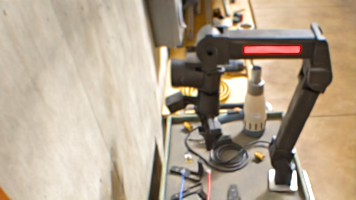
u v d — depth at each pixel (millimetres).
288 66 3318
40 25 461
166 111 1409
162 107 1428
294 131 882
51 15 495
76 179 545
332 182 2274
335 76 3205
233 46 706
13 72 393
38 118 441
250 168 1103
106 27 750
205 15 2164
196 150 1157
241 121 1271
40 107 448
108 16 770
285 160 938
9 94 382
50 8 493
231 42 700
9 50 388
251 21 2114
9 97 382
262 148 1170
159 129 1342
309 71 745
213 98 792
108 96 733
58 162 488
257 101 1104
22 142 402
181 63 743
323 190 2224
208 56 708
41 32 463
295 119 855
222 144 1169
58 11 519
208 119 810
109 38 767
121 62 853
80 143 569
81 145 573
